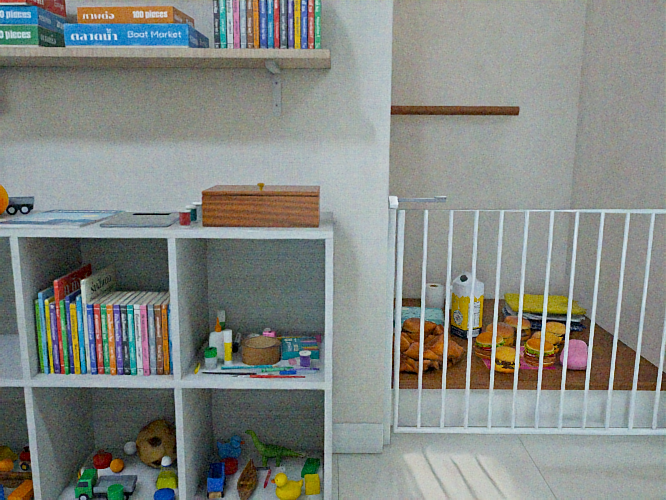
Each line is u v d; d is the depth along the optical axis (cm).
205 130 172.8
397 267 185.7
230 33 149.6
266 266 178.0
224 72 169.8
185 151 174.0
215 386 148.0
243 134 173.0
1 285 179.3
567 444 196.8
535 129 290.0
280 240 176.5
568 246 298.6
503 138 290.8
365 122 172.2
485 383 203.3
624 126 242.2
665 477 178.1
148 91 170.9
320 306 180.2
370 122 172.2
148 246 177.0
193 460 161.7
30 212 170.8
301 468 178.2
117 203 176.8
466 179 294.5
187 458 154.9
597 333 253.0
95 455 178.4
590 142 274.0
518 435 202.5
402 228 183.3
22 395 185.8
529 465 184.1
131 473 175.0
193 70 169.8
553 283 304.1
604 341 243.1
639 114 230.4
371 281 180.9
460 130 290.2
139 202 176.8
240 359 162.3
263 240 176.5
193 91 170.8
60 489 164.9
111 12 147.5
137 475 174.0
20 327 145.5
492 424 208.8
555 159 292.6
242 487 167.5
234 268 178.1
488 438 200.3
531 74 285.2
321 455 185.5
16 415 187.1
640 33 230.1
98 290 156.2
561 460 187.0
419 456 188.8
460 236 299.8
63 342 149.5
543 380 203.9
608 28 256.8
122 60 152.8
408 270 303.1
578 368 211.7
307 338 172.7
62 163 174.7
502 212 182.3
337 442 189.4
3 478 168.1
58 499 162.4
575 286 289.7
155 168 174.9
